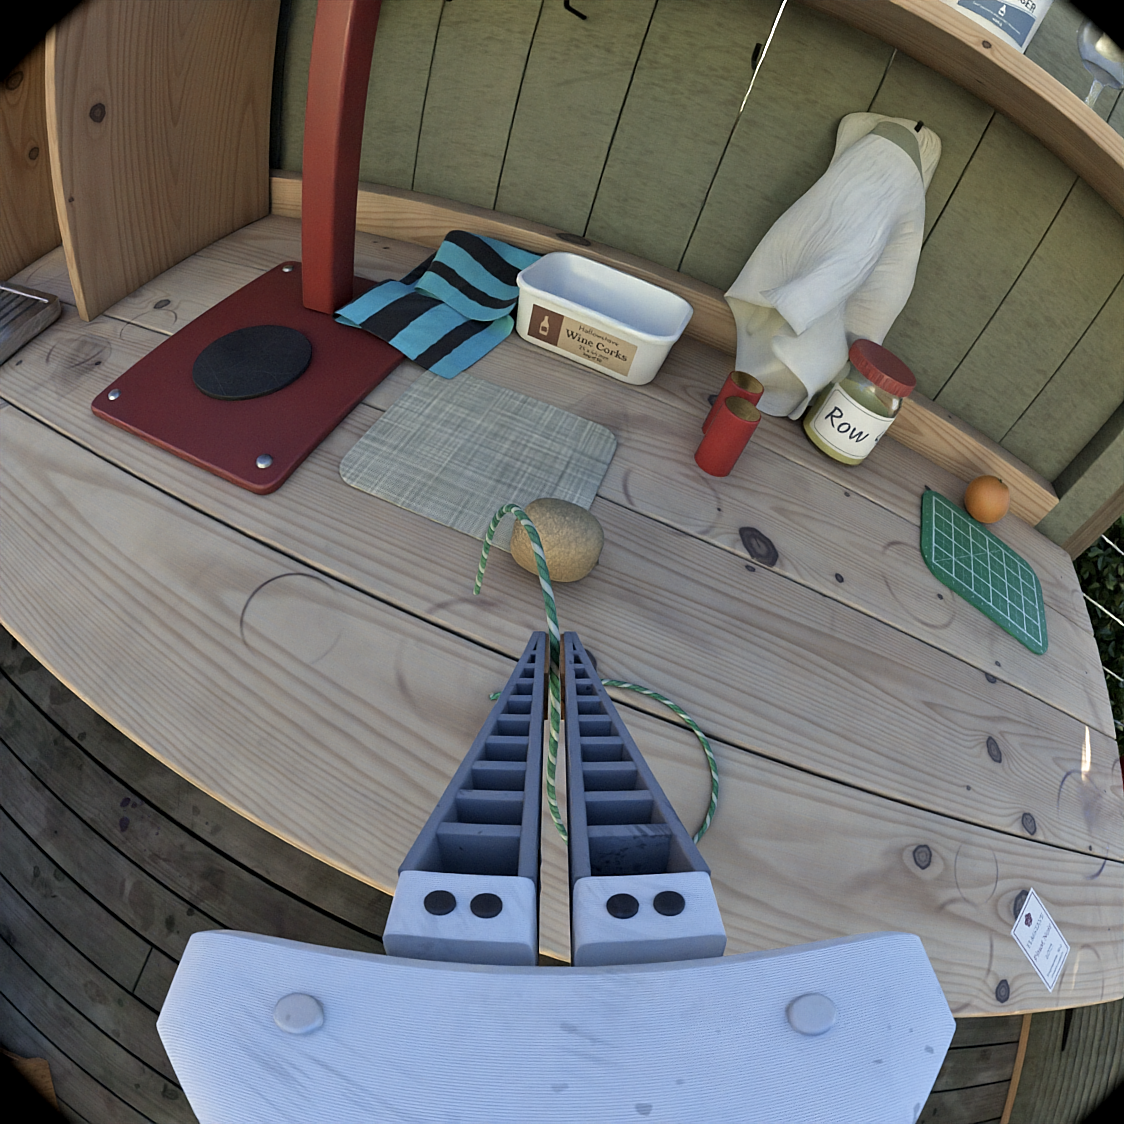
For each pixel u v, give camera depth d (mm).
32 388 308
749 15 306
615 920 66
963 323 449
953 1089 766
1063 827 301
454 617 297
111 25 181
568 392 434
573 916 72
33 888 630
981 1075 773
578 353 452
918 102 312
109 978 605
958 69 234
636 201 481
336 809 225
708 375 504
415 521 327
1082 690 398
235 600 268
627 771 102
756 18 307
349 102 281
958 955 233
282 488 317
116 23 184
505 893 70
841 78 325
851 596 380
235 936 51
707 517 389
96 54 191
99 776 827
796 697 319
